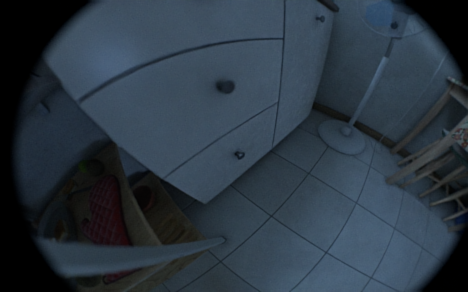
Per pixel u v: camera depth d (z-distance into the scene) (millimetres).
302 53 353
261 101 377
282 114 539
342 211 546
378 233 429
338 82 771
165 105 189
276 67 319
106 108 120
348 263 374
